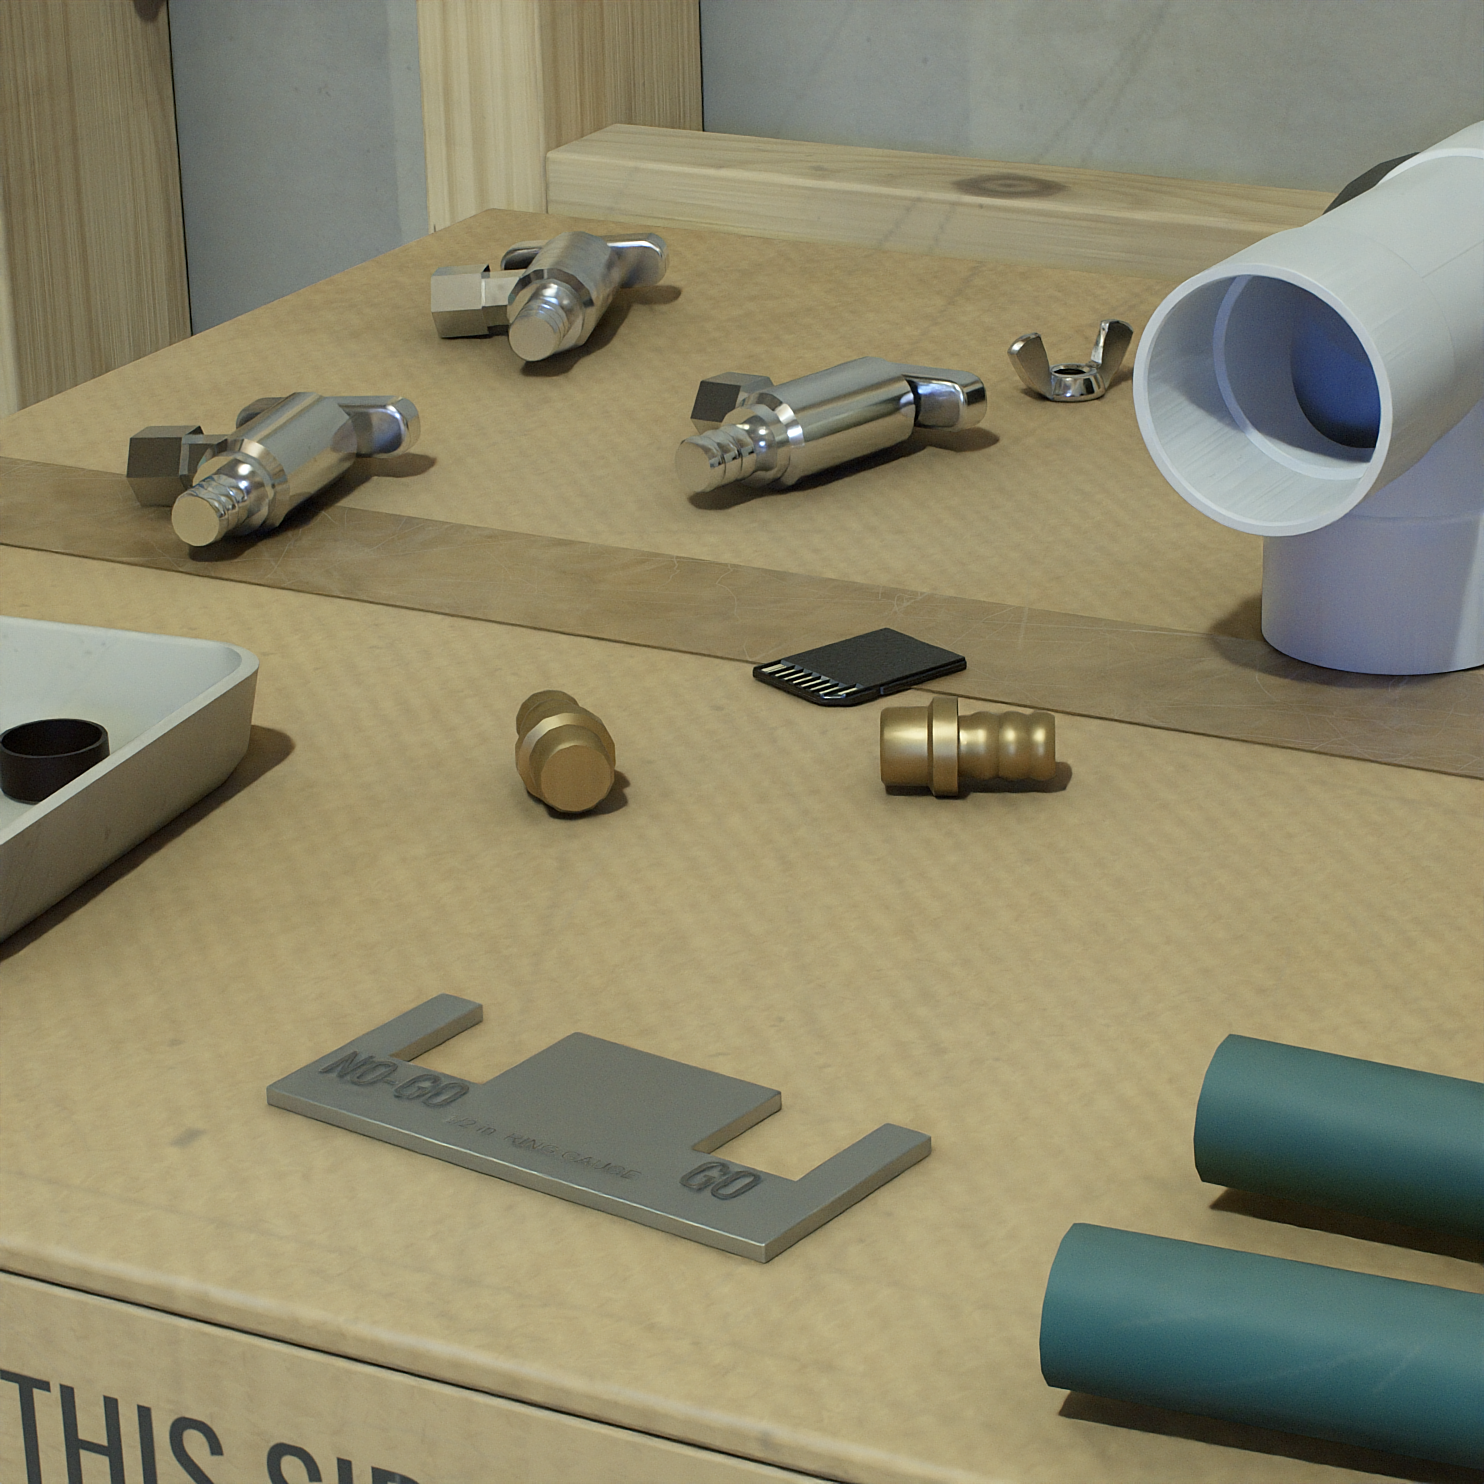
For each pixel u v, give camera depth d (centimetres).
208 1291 58.4
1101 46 116.5
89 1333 59.6
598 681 79.9
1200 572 84.8
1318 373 80.9
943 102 119.3
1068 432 93.7
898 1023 65.6
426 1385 57.0
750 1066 64.3
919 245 110.7
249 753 76.9
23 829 68.2
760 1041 65.1
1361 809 73.1
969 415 91.5
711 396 92.4
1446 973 66.8
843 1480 54.2
